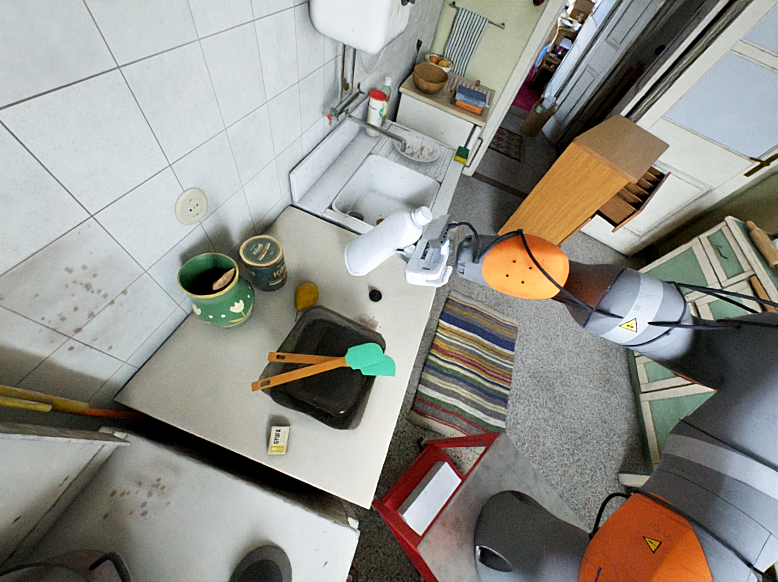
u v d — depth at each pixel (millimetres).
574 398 1768
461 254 558
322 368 568
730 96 1743
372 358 591
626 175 1500
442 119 1665
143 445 559
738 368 408
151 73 404
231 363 660
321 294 810
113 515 500
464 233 2359
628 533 374
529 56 1979
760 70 1624
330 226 955
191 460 565
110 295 483
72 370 473
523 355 1851
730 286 1555
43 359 422
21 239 343
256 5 524
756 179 2100
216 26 467
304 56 721
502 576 563
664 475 412
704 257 1753
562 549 502
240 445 582
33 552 458
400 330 807
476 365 1730
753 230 1583
